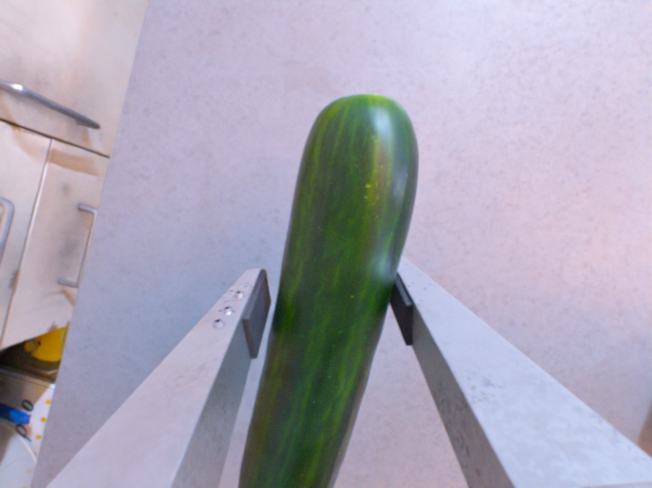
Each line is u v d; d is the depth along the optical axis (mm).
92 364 392
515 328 383
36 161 442
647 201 375
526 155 374
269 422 110
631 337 382
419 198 378
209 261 385
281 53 373
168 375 70
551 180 375
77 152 504
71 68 453
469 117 373
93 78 493
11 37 369
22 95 367
